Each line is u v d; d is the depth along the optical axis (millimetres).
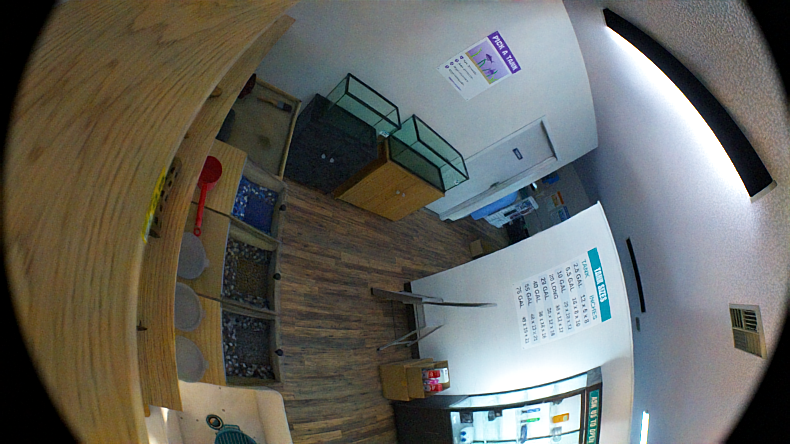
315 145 1750
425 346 2190
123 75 54
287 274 1707
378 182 2228
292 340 1470
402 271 2728
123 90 56
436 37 1447
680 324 695
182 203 316
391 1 1169
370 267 2402
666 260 1082
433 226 3645
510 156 2832
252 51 576
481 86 1849
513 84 1823
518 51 1516
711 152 306
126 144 61
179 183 319
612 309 1155
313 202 2201
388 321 2251
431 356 2101
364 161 1981
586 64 1458
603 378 939
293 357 1399
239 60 524
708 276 400
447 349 2026
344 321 1896
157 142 82
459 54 1575
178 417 314
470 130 2317
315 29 1271
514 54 1547
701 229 493
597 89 1565
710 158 324
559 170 6661
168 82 90
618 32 605
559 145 2559
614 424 608
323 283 1923
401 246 2902
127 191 60
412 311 2445
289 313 1566
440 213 3904
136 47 59
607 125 1808
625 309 1065
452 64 1657
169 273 250
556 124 2247
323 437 1118
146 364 132
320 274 1941
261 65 1404
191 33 108
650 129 897
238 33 156
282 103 1164
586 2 723
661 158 876
